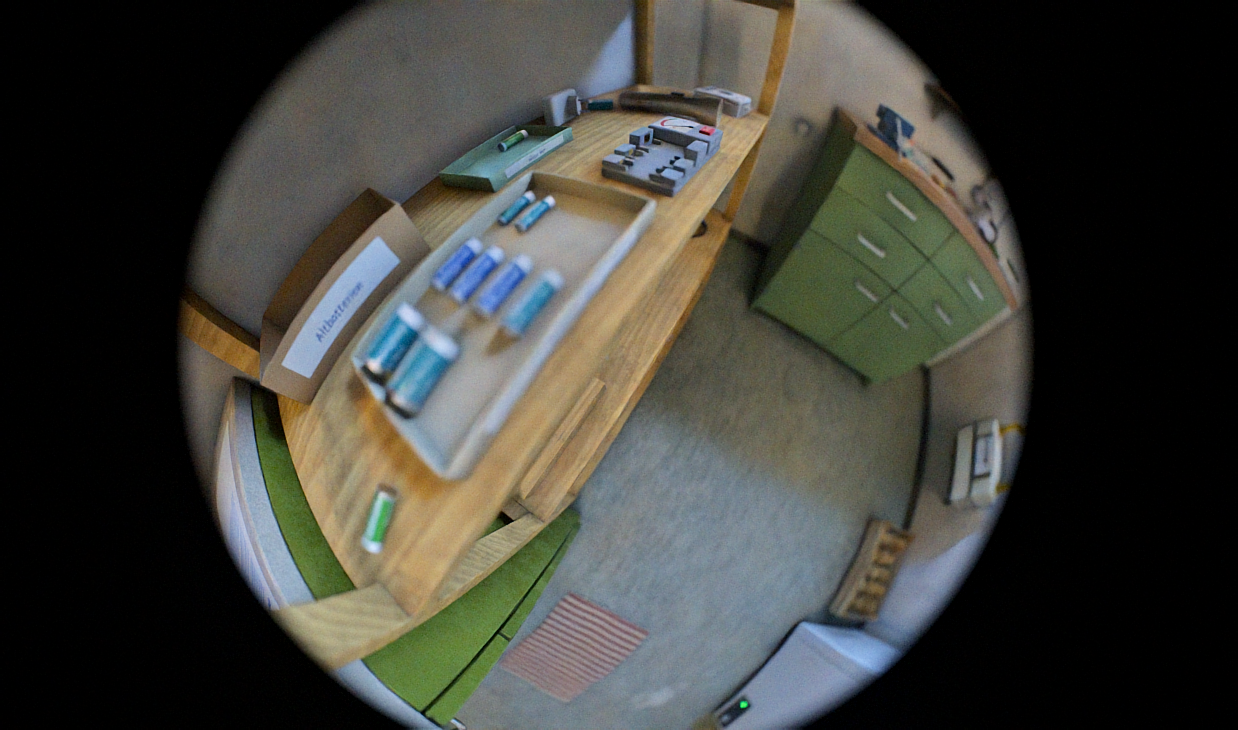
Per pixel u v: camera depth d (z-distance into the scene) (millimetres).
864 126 294
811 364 947
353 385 148
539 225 196
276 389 103
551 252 182
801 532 667
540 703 370
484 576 198
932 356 479
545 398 140
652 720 304
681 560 685
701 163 227
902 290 470
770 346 994
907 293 459
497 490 119
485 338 154
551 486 426
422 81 160
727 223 688
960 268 248
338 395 144
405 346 141
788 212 953
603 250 180
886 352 659
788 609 523
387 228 151
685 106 291
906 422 763
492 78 230
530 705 357
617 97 389
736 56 495
